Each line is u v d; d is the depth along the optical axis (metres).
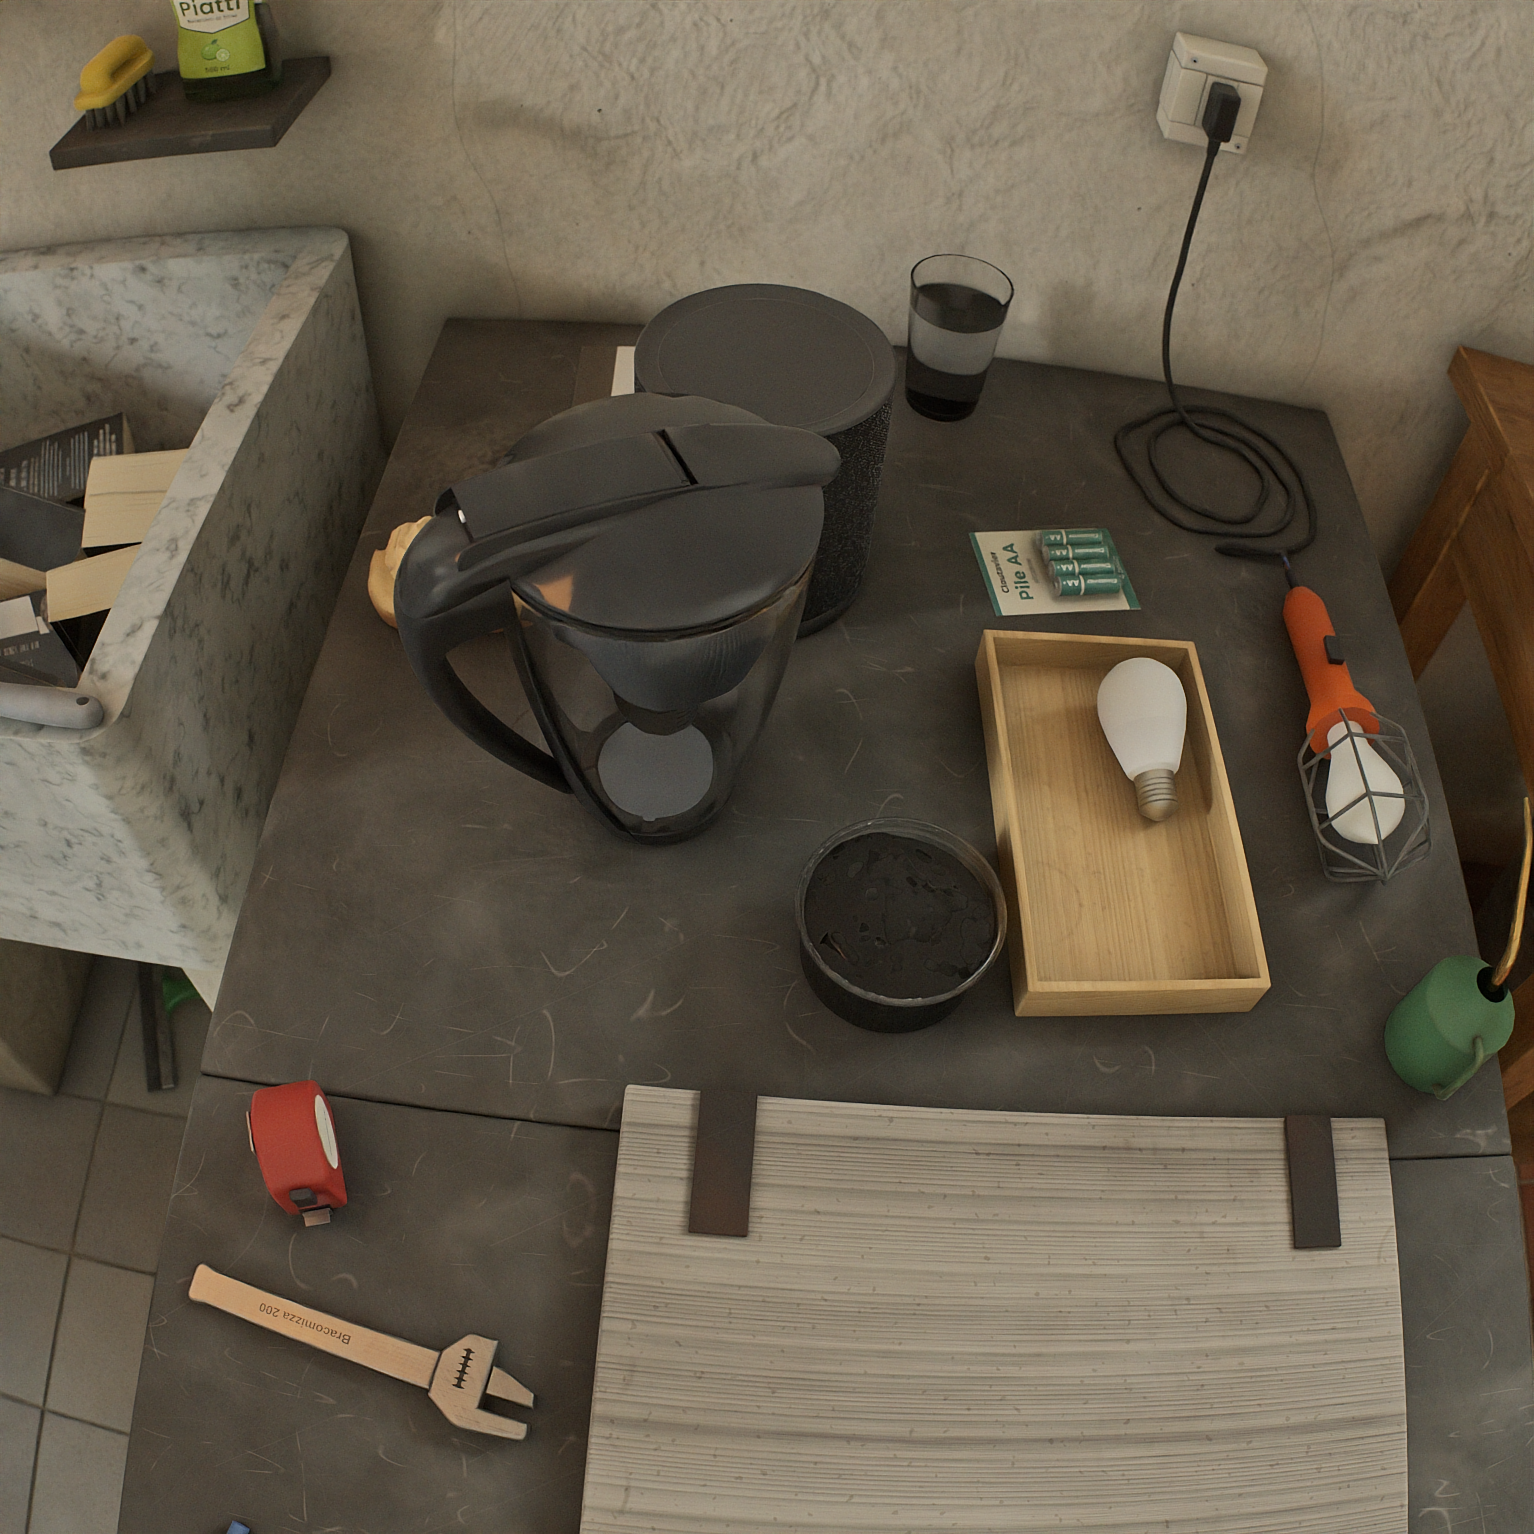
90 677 0.718
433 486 0.959
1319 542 0.989
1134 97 0.869
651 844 0.787
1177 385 1.089
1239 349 1.060
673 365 0.773
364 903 0.760
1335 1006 0.756
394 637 0.875
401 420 1.193
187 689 0.802
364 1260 0.640
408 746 0.825
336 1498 0.564
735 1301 0.624
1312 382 1.077
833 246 1.016
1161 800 0.797
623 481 0.584
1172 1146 0.681
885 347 0.792
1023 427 1.036
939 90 0.885
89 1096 1.418
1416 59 0.789
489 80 0.891
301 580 1.004
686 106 0.910
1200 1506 0.566
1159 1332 0.621
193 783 0.825
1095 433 1.040
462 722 0.659
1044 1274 0.639
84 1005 1.485
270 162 0.948
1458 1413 0.606
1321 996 0.759
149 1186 1.365
